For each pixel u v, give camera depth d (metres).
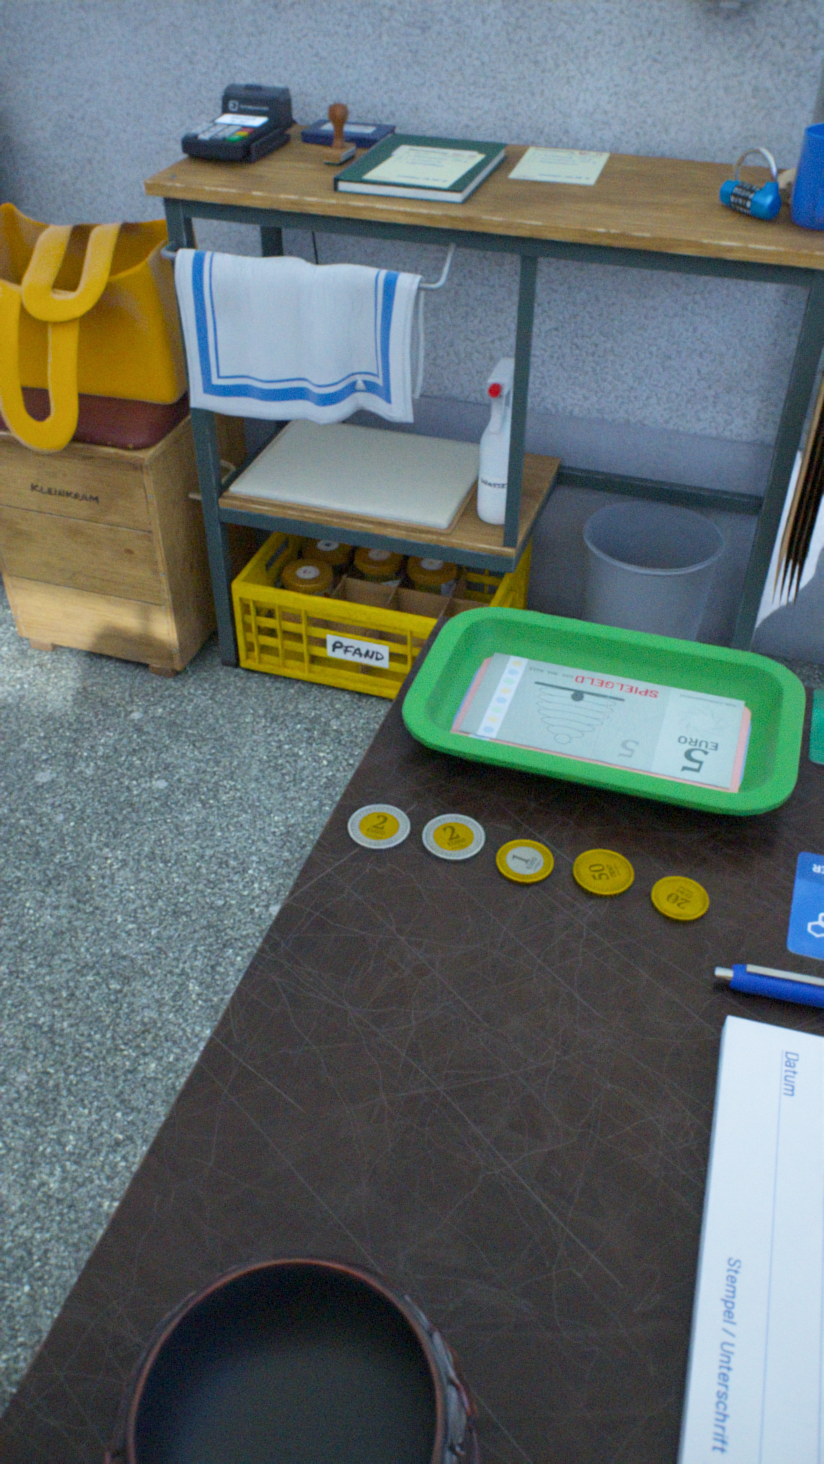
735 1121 0.369
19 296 1.522
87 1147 1.237
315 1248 0.345
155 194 1.407
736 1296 0.327
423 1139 0.373
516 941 0.435
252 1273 0.281
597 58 1.470
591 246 1.300
